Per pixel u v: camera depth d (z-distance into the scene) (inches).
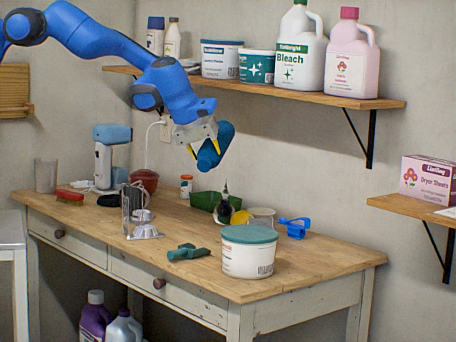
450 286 84.62
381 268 91.96
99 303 116.49
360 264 86.56
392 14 86.99
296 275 81.22
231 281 78.39
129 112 128.21
